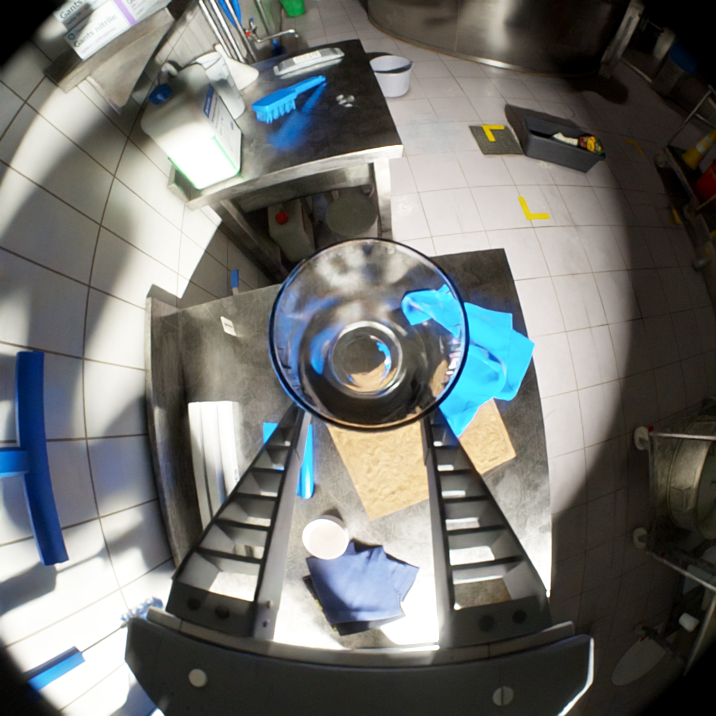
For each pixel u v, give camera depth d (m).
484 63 1.655
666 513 0.928
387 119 0.616
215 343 0.585
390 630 0.459
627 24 0.814
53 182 0.272
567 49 1.245
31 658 0.099
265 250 1.058
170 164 0.595
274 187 0.796
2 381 0.208
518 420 0.491
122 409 0.424
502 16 1.144
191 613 0.066
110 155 0.389
